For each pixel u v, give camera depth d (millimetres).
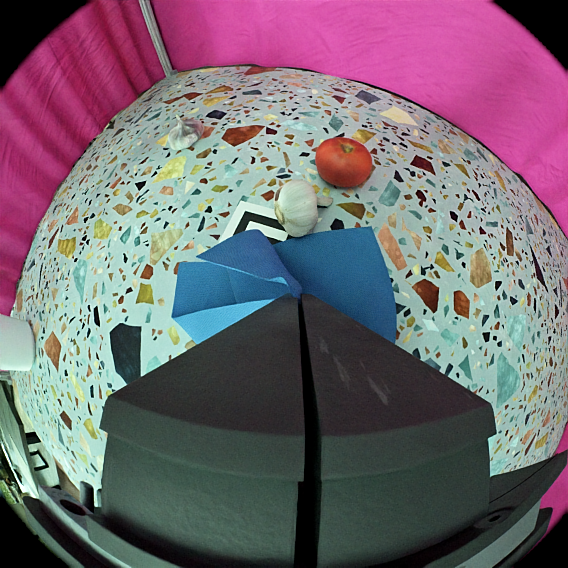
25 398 176
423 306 219
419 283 225
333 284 224
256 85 319
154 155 277
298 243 234
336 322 61
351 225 240
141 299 225
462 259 231
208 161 266
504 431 173
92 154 303
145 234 243
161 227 244
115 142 302
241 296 205
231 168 261
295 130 277
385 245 235
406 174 259
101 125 314
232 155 267
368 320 203
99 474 163
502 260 231
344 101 300
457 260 231
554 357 189
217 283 226
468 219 245
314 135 274
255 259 127
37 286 233
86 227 253
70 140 246
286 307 77
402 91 308
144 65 280
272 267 119
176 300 223
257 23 211
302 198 189
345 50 250
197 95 320
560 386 169
